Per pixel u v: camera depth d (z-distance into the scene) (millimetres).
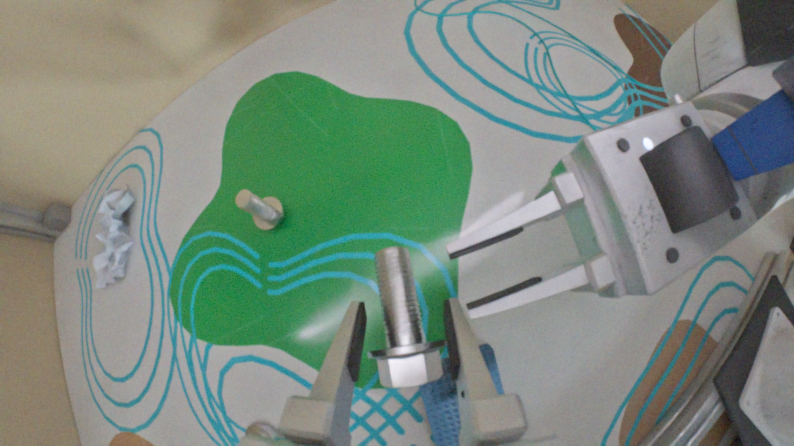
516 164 241
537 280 94
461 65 281
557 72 272
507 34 295
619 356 182
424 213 236
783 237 179
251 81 305
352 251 231
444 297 215
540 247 219
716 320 171
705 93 85
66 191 272
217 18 264
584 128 248
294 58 308
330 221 240
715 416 122
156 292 235
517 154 244
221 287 231
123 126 285
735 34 60
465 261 222
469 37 295
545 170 238
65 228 284
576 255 213
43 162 214
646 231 71
